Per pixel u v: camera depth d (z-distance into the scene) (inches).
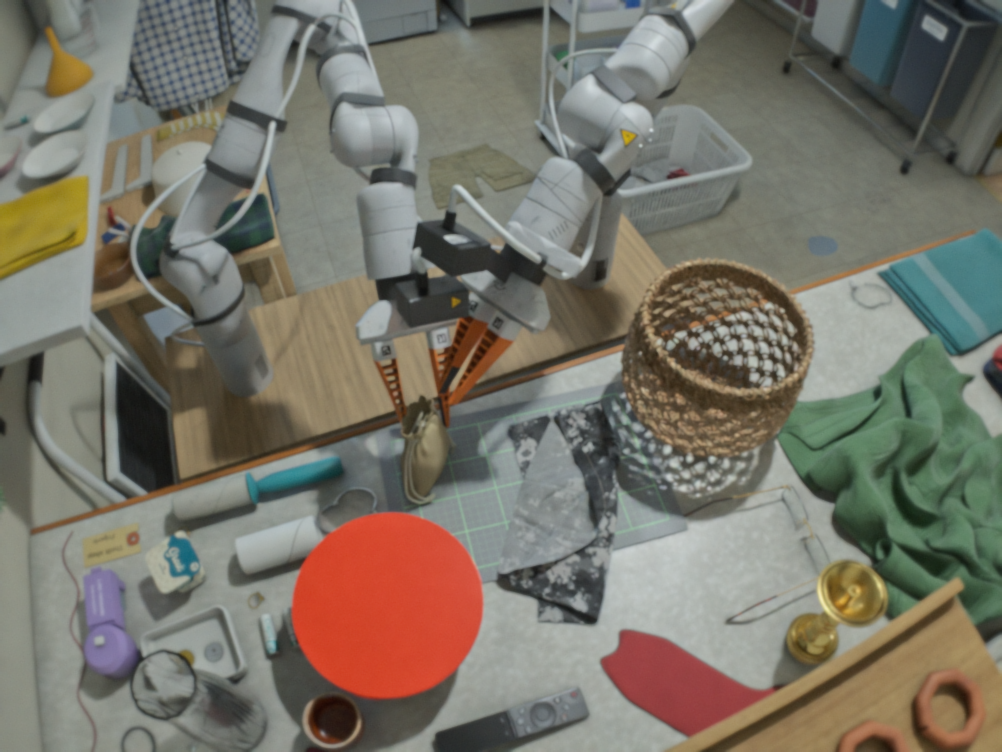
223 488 31.74
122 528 31.97
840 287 42.24
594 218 30.31
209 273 36.85
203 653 28.14
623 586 30.48
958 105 102.12
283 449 43.90
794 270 93.04
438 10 139.96
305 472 32.99
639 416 33.65
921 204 103.87
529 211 28.27
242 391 45.47
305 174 107.24
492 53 132.14
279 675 27.81
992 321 39.43
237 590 30.25
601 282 51.69
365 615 26.19
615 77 27.30
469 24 137.73
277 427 44.51
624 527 32.20
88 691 26.58
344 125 28.83
